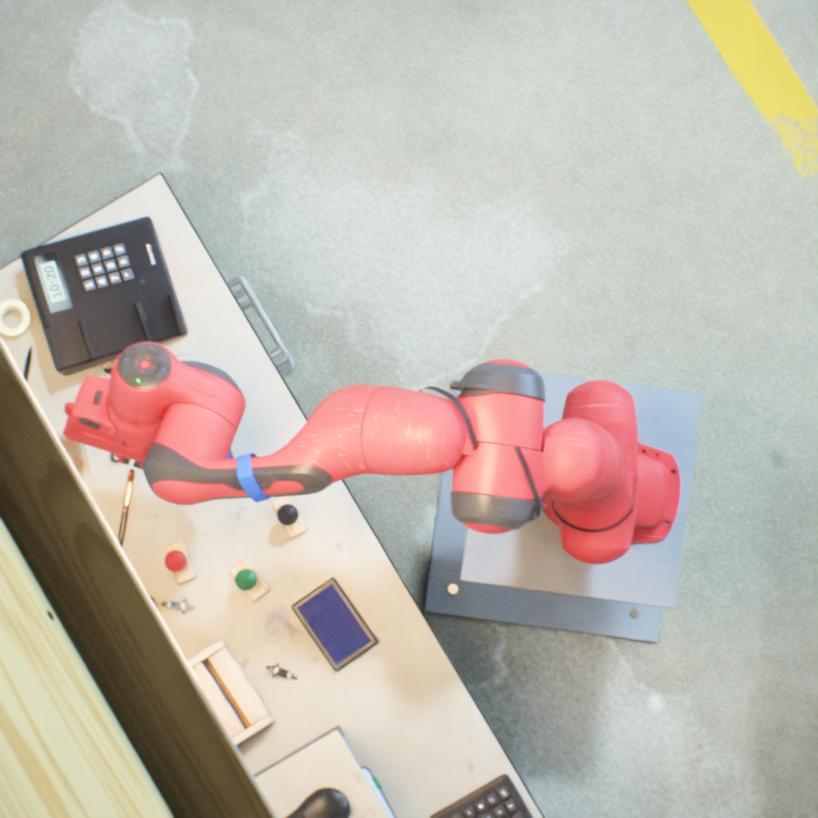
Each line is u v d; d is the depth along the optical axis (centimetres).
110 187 409.9
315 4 412.6
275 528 310.8
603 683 398.9
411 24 411.8
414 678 308.3
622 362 404.6
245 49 412.0
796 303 405.0
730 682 398.4
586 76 410.1
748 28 410.5
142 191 316.1
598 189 407.9
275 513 311.1
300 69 411.4
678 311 405.4
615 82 409.9
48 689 128.4
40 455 147.6
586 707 398.5
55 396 313.4
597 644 399.6
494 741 307.2
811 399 403.2
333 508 311.0
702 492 401.9
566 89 410.0
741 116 408.8
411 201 408.4
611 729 398.0
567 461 264.7
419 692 308.1
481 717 307.6
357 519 310.7
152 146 410.5
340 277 407.3
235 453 312.0
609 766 397.3
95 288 309.4
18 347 314.2
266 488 264.7
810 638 398.8
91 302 309.2
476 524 262.2
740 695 398.1
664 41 410.5
